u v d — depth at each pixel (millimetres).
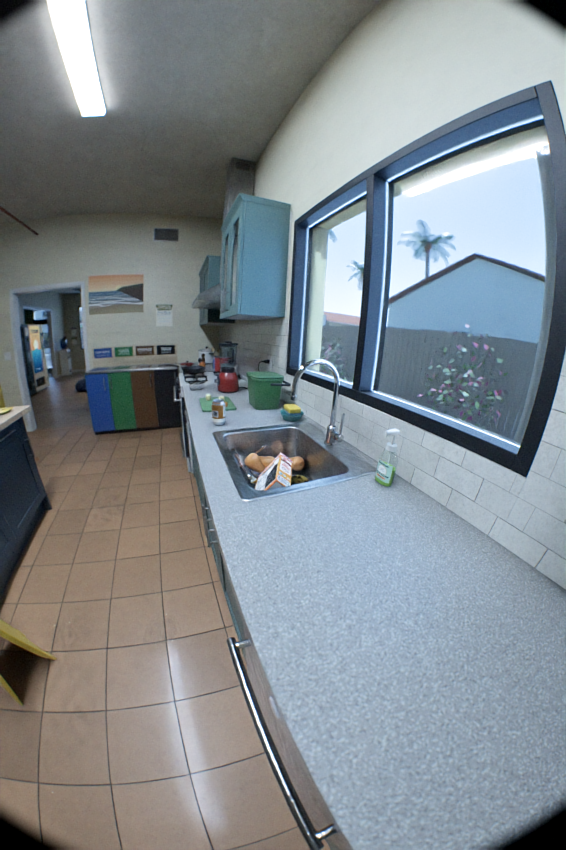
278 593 409
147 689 686
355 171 803
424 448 723
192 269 3272
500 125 308
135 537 1547
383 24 337
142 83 769
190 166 1829
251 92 974
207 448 972
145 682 713
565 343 340
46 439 2819
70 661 694
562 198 253
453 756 128
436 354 4404
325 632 335
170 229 2942
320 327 1642
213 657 881
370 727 190
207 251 3256
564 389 350
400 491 735
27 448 1407
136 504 1886
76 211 2274
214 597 1200
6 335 2474
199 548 1537
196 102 1028
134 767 378
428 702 207
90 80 597
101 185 1869
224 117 1210
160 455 2728
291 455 1270
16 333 2558
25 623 771
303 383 1430
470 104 318
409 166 625
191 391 1870
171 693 693
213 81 856
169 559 1416
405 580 426
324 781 131
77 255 2575
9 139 786
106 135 1171
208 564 1419
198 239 3145
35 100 582
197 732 559
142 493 2036
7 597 855
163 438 3172
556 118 168
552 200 1276
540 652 218
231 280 1583
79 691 586
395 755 149
